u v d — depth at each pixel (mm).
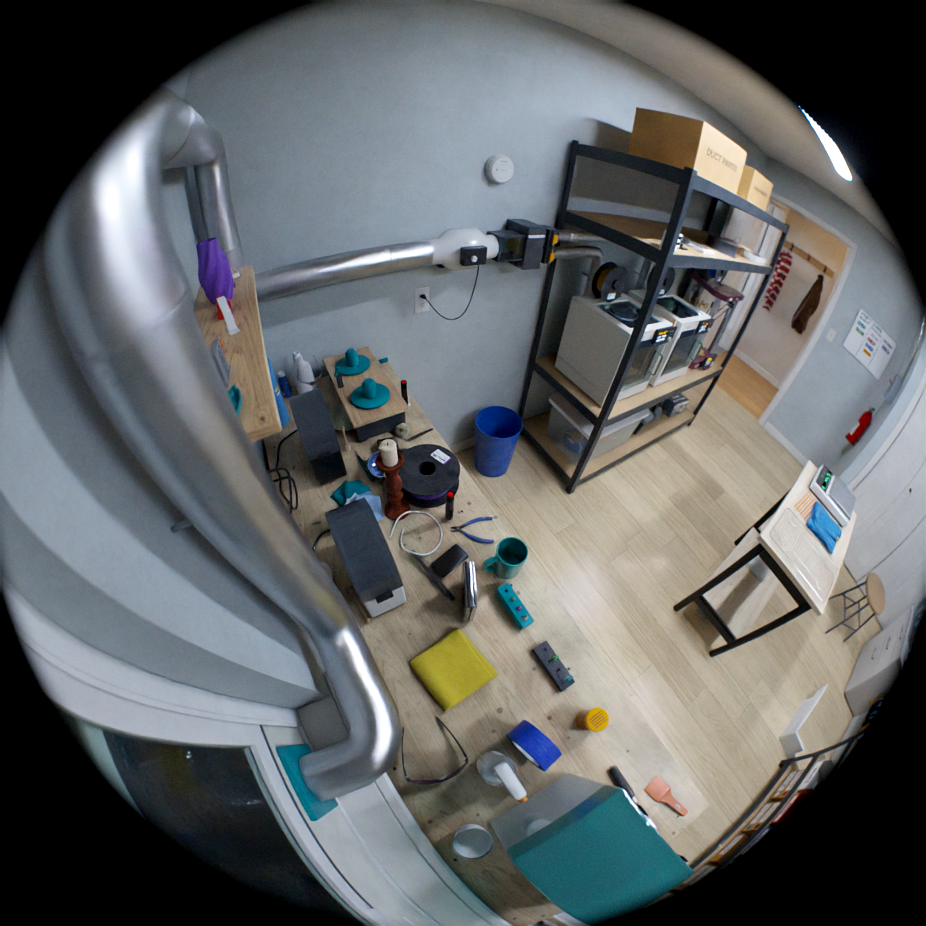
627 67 890
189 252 665
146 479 288
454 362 1812
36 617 108
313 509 1019
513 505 2115
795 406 2488
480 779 588
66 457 155
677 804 500
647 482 2298
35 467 113
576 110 1045
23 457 100
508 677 751
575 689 732
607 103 1048
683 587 1787
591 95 998
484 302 1630
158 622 216
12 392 87
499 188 1224
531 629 833
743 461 2517
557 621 849
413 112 855
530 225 1290
